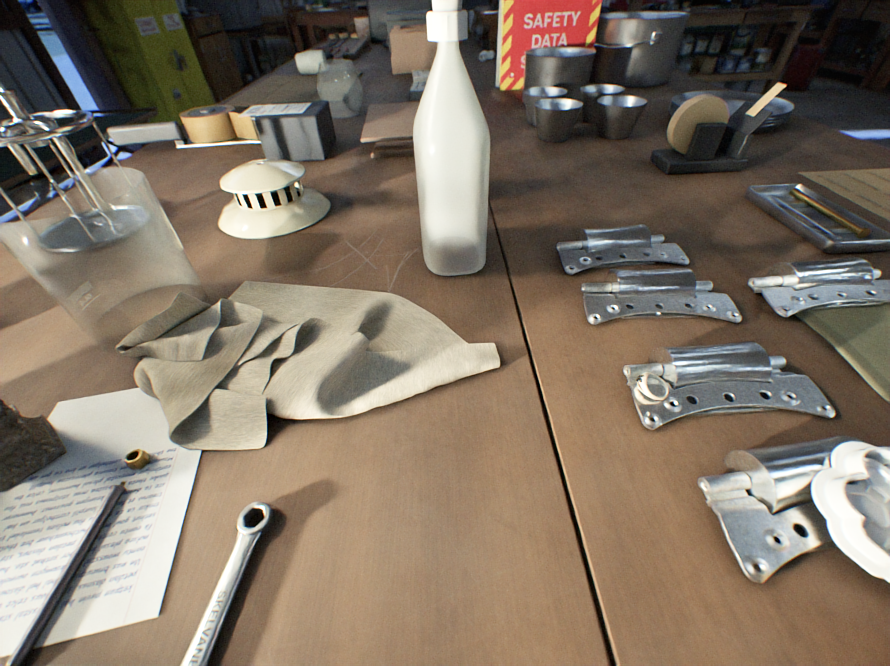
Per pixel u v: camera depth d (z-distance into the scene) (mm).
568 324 366
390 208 566
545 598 206
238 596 212
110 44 3261
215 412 294
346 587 213
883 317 355
